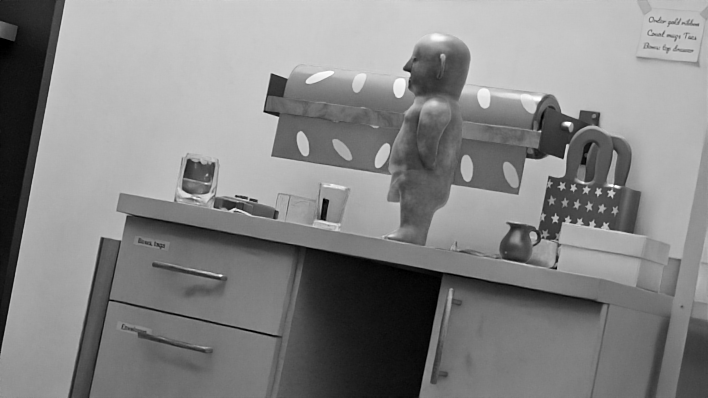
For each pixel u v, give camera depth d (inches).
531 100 162.21
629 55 164.72
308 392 156.18
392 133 168.46
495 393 141.71
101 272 173.38
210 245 157.54
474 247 170.05
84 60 197.54
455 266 143.55
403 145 149.99
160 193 189.75
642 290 142.32
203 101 188.53
